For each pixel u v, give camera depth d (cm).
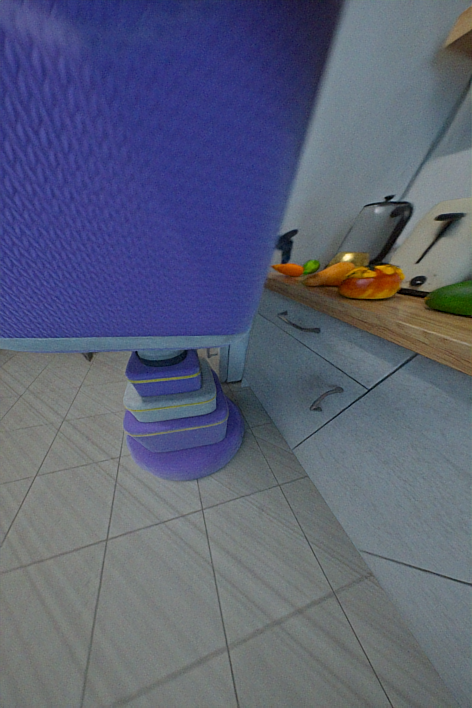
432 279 35.1
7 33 7.6
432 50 39.3
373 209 47.8
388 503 38.3
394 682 41.9
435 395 26.8
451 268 32.9
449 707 39.7
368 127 46.0
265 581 53.9
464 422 24.6
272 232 15.9
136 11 8.1
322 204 56.6
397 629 47.7
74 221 12.3
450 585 30.7
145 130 10.0
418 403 29.1
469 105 46.5
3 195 10.9
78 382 126.1
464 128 47.9
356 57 37.6
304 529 63.9
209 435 64.6
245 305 20.8
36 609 48.9
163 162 11.0
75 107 9.1
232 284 18.1
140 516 65.9
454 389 24.8
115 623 47.4
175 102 9.5
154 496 71.1
